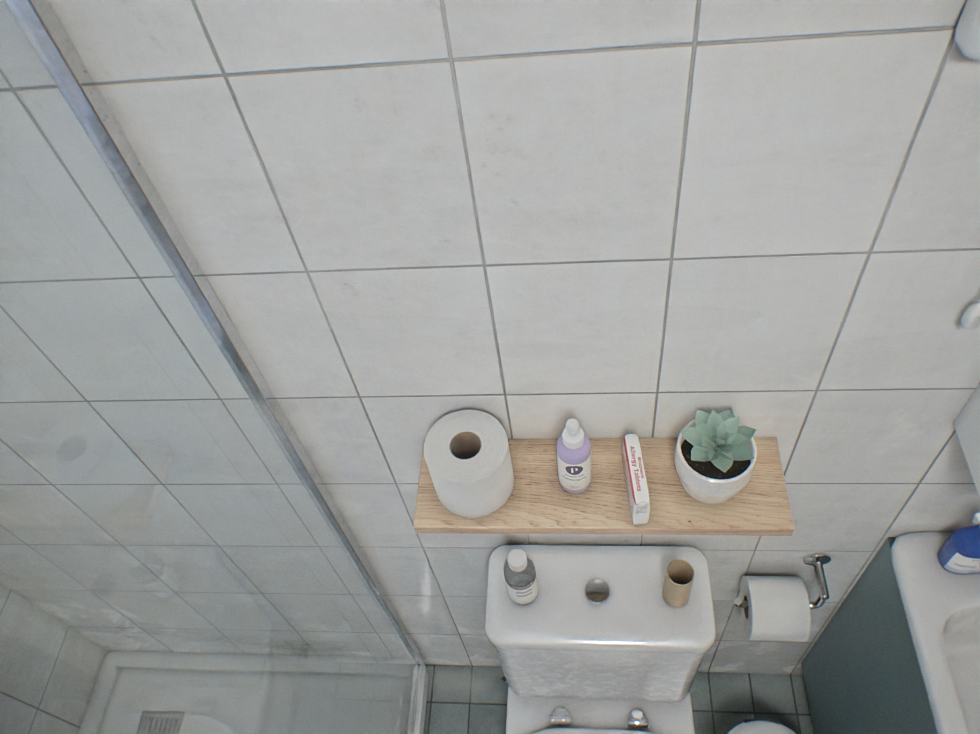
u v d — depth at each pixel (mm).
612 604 1320
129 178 756
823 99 671
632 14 620
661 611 1304
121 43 665
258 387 1034
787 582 1406
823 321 899
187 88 698
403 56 661
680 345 948
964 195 744
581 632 1297
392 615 1716
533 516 1061
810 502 1245
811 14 612
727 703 1938
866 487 1196
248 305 934
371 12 631
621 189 762
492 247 834
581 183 758
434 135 723
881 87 658
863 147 707
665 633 1282
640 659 1344
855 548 1368
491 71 667
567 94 681
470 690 2021
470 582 1596
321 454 1210
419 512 1083
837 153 714
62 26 656
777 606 1378
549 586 1350
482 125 712
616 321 919
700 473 1008
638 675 1424
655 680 1444
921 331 903
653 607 1310
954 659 1289
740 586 1479
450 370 1016
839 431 1078
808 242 803
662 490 1064
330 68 674
